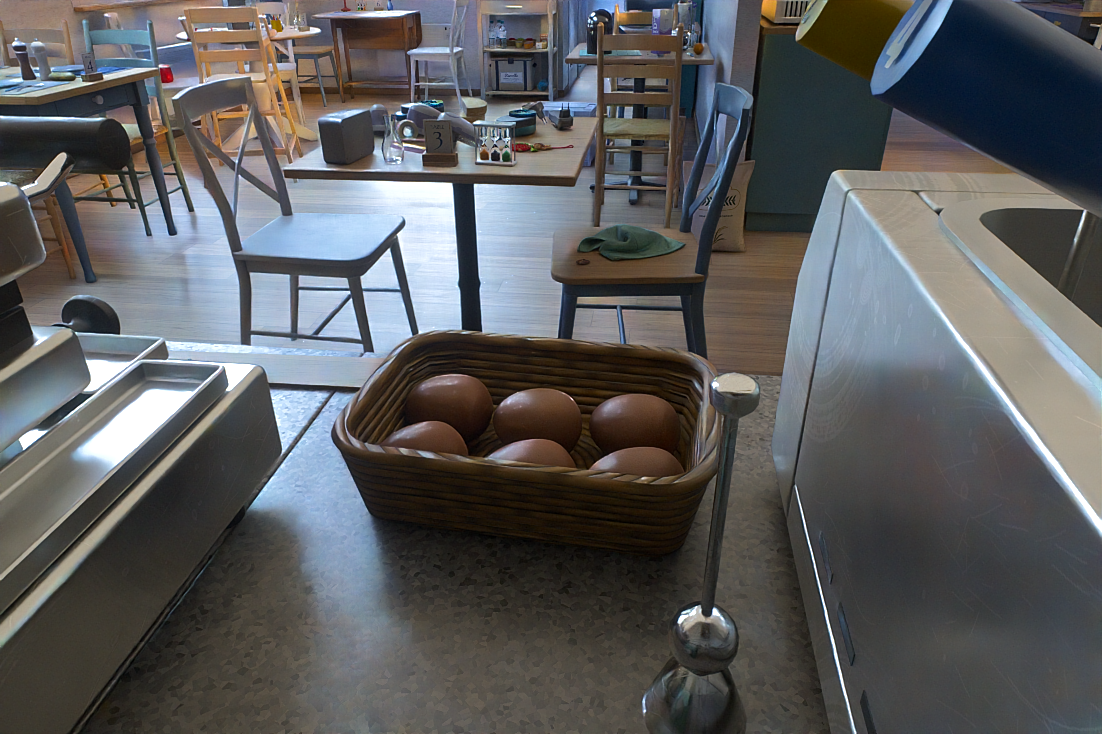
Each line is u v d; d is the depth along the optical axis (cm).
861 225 29.1
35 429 36.9
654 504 37.1
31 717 27.2
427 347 51.0
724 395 24.0
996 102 12.3
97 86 300.9
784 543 41.3
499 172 174.5
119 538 31.3
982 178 32.8
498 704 32.6
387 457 38.8
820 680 31.2
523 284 308.5
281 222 235.3
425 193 426.4
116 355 42.8
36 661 27.3
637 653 34.9
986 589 17.2
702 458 38.3
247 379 41.3
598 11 363.5
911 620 21.6
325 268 211.0
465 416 46.4
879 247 26.7
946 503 19.7
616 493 36.8
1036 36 12.1
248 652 35.2
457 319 279.6
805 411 37.2
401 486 40.2
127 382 39.0
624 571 39.6
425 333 50.9
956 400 19.4
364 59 713.3
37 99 272.2
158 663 34.7
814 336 36.0
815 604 32.8
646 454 40.4
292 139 466.5
